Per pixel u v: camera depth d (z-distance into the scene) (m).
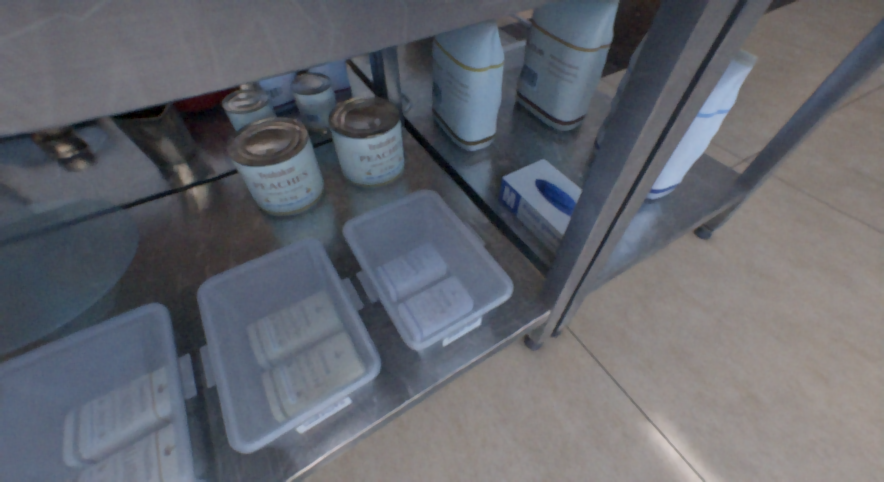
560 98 0.981
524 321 0.686
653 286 0.966
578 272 0.609
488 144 0.993
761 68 1.660
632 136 0.399
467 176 0.931
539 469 0.713
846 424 0.779
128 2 0.125
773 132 1.376
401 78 1.226
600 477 0.708
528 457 0.725
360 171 0.858
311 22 0.155
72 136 0.950
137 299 0.711
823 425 0.776
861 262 1.023
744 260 1.021
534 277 0.746
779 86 1.568
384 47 0.179
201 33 0.139
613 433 0.753
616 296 0.946
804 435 0.763
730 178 0.933
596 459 0.725
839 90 0.723
